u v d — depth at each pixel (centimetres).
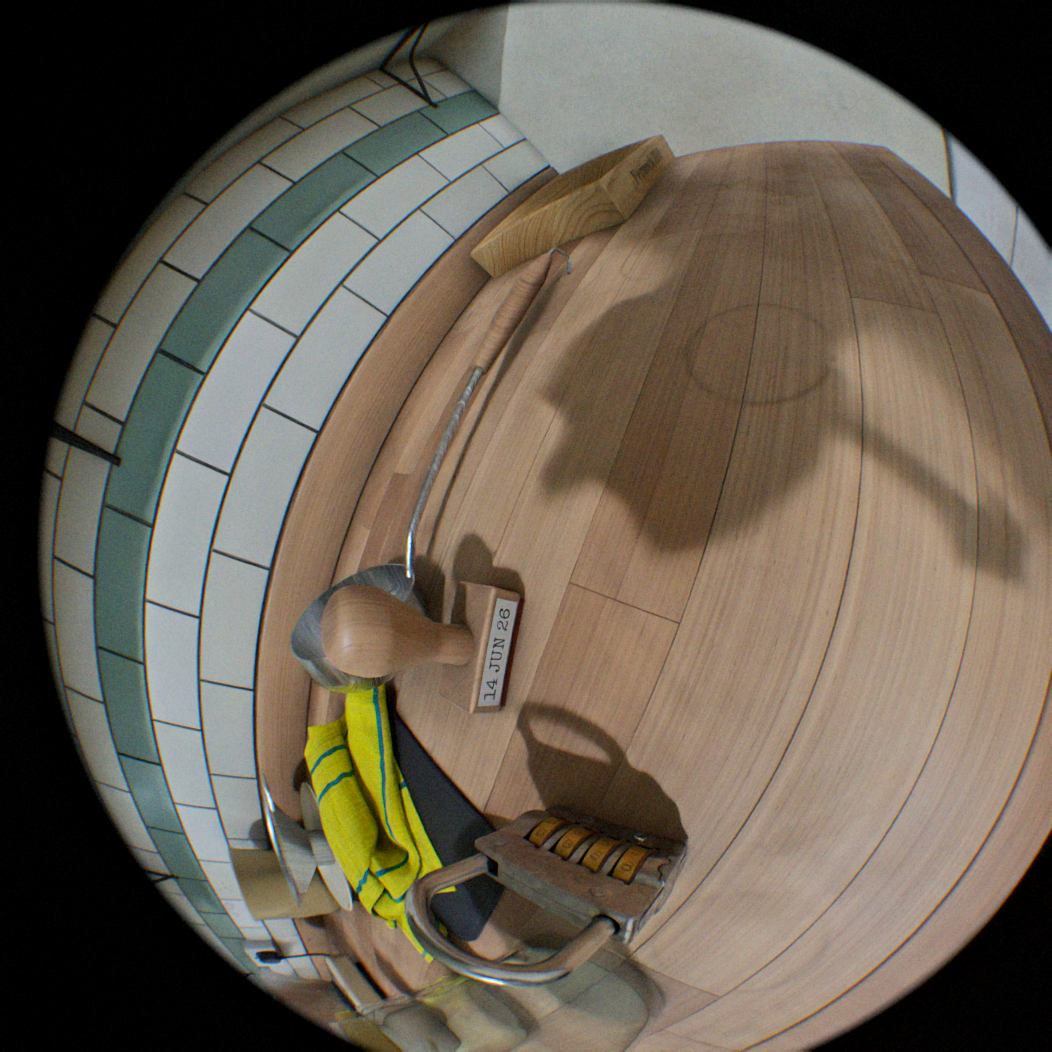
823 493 8.6
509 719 12.3
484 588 12.1
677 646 9.8
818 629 7.7
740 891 5.8
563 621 12.3
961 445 5.8
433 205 23.8
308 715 27.6
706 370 12.1
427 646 9.8
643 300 15.6
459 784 12.7
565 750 10.6
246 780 19.6
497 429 18.6
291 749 25.2
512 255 28.1
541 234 24.5
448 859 11.3
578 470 14.1
